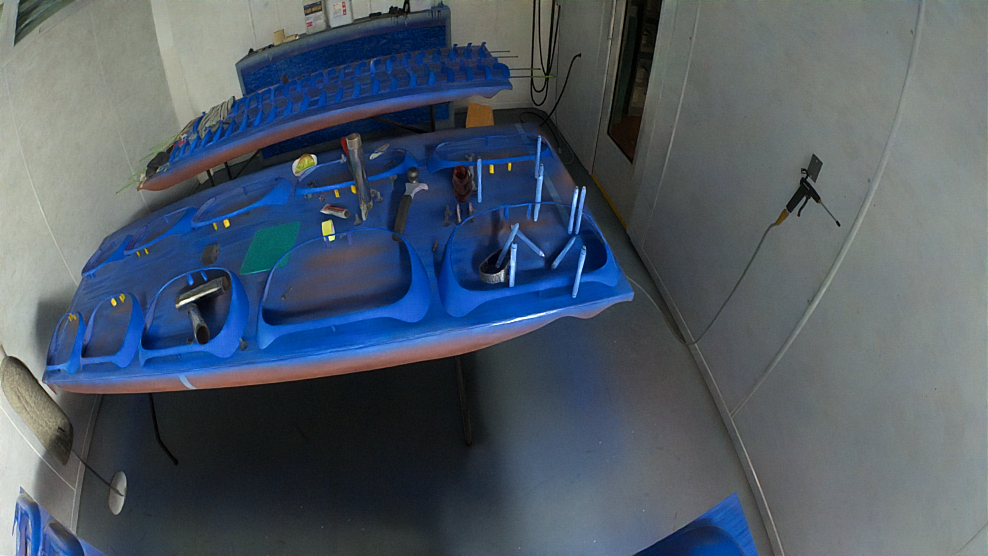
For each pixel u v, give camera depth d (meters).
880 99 0.424
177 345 0.621
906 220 0.406
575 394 1.453
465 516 1.138
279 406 1.347
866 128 0.507
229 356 0.622
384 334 0.684
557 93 2.953
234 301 0.667
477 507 1.160
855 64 0.484
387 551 1.038
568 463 1.265
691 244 1.519
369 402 1.403
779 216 0.901
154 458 1.039
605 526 1.105
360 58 2.476
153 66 1.678
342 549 1.019
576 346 1.607
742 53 0.967
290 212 0.944
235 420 1.270
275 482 1.133
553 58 2.901
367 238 0.865
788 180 0.885
